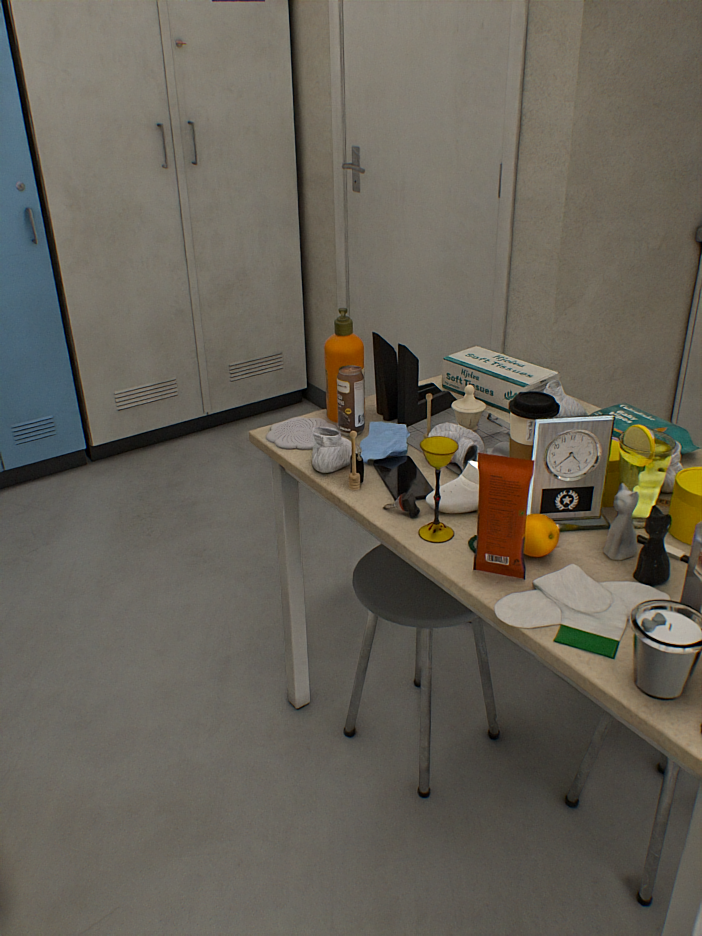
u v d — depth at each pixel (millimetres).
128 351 2992
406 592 1623
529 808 1701
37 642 2200
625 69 2087
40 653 2161
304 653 1899
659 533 1137
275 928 1484
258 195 3053
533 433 1341
